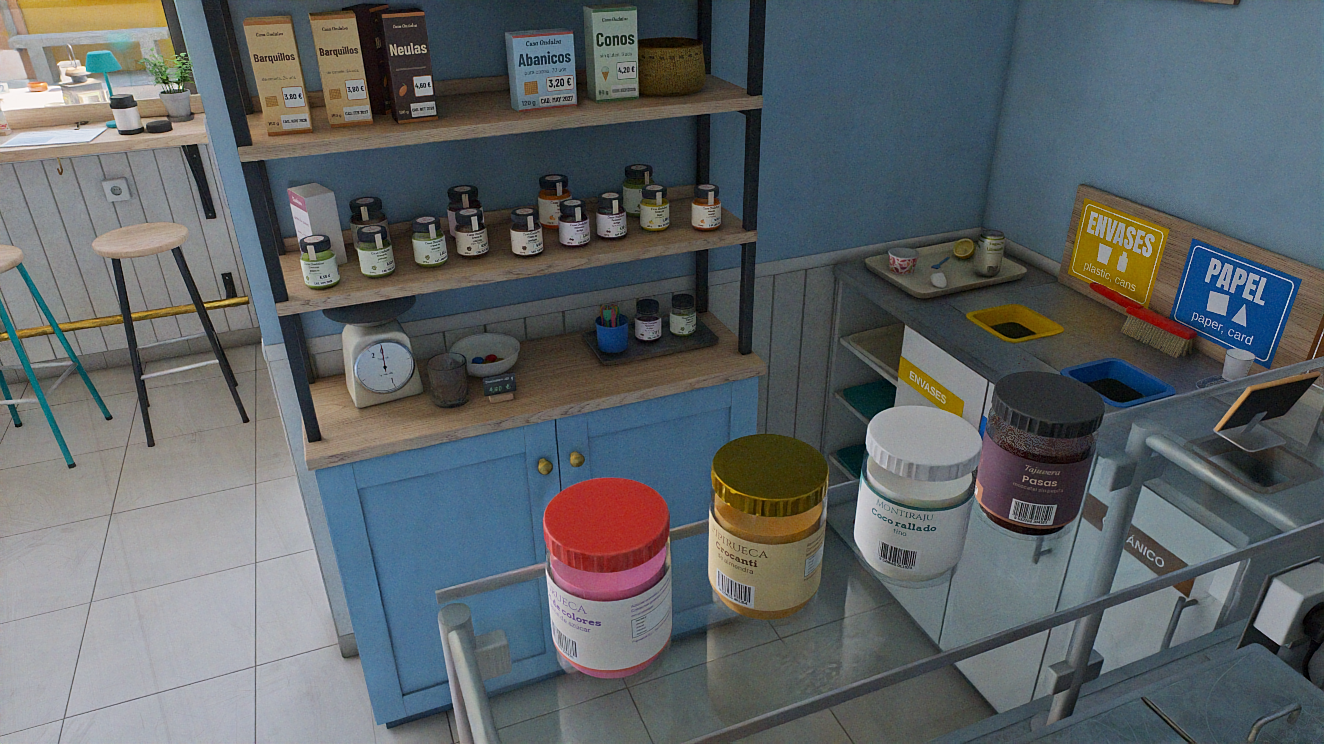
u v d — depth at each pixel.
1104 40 2.086
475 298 2.108
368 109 1.633
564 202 1.860
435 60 1.840
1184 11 1.888
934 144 2.405
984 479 0.741
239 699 2.313
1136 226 2.069
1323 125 1.673
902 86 2.286
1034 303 2.213
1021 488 0.711
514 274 1.797
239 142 1.510
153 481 3.166
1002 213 2.508
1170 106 1.960
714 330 2.235
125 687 2.352
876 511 0.670
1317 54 1.659
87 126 3.405
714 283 2.332
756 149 1.884
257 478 3.176
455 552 2.012
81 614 2.590
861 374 2.646
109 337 3.859
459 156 1.945
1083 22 2.132
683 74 1.798
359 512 1.864
